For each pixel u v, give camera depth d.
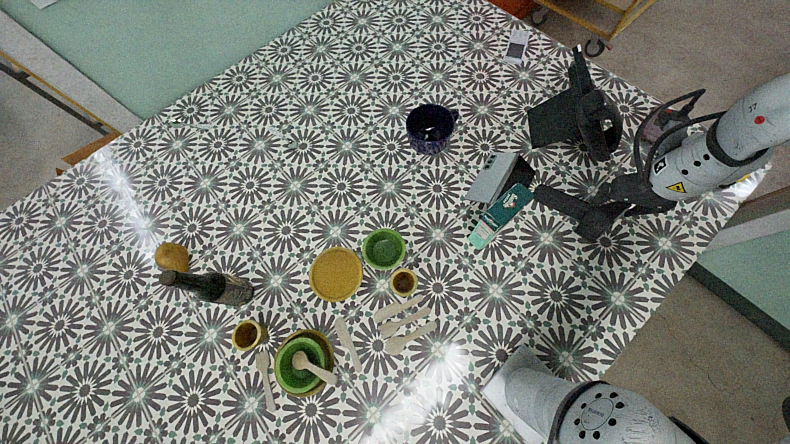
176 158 0.827
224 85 0.918
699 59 1.888
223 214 0.751
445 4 0.984
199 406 0.594
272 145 0.820
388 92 0.861
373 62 0.909
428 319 0.624
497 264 0.656
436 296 0.640
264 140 0.829
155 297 0.684
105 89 0.819
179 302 0.675
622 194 0.503
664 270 0.627
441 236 0.689
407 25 0.960
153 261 0.717
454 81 0.859
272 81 0.910
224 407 0.590
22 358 0.654
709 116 0.371
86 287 0.705
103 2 0.702
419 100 0.842
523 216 0.693
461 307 0.628
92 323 0.672
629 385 1.271
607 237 0.661
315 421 0.570
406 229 0.702
